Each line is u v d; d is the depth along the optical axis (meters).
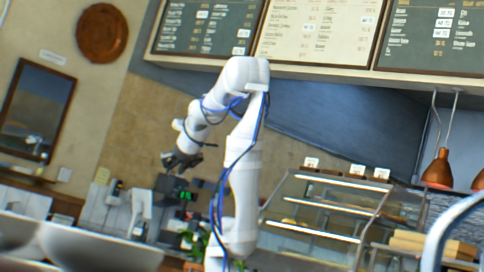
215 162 7.640
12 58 6.296
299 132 8.355
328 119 8.633
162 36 7.025
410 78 5.646
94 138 6.787
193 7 6.941
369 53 5.858
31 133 6.388
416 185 9.581
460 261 4.962
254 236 2.597
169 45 6.946
